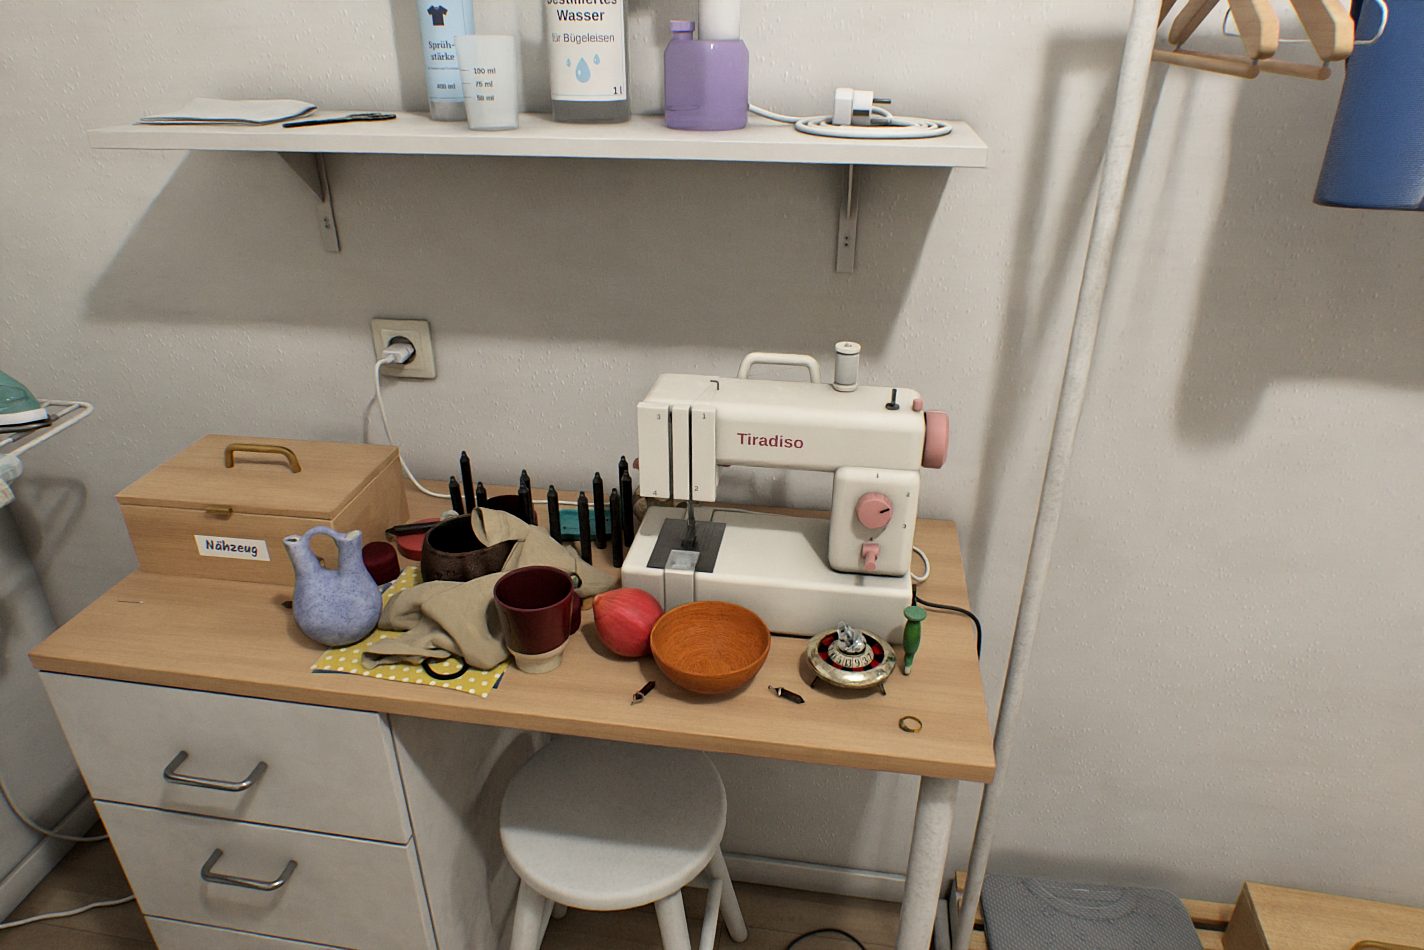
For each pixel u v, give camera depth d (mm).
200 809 1028
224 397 1305
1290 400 1066
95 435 1375
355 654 951
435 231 1141
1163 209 995
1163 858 1417
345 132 890
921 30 954
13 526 1481
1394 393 1044
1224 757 1312
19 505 1465
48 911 1515
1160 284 1031
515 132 885
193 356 1282
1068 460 926
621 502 1163
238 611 1021
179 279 1230
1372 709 1237
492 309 1177
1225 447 1105
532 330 1181
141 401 1332
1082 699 1305
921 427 880
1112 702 1300
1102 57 939
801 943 1472
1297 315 1022
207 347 1272
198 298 1238
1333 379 1048
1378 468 1086
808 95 1001
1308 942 1203
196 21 1069
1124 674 1275
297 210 1157
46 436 1086
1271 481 1115
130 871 1107
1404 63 694
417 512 1224
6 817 1504
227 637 979
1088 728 1327
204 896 1105
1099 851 1431
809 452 905
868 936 1483
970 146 797
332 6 1037
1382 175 721
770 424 898
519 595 939
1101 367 1085
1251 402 1075
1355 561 1144
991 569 1233
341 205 1145
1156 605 1218
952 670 932
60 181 1192
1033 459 1152
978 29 945
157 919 1145
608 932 1490
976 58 958
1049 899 1378
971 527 1209
